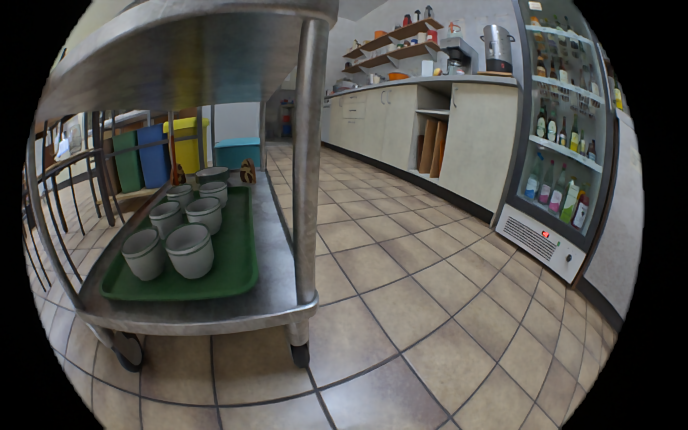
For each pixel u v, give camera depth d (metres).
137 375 0.145
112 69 0.066
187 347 0.277
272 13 0.094
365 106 2.029
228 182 0.681
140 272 0.185
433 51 1.475
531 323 0.314
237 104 1.986
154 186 0.808
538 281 0.477
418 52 1.662
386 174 1.857
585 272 0.267
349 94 2.311
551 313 0.306
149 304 0.172
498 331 0.338
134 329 0.125
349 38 2.847
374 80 1.809
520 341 0.277
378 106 1.818
